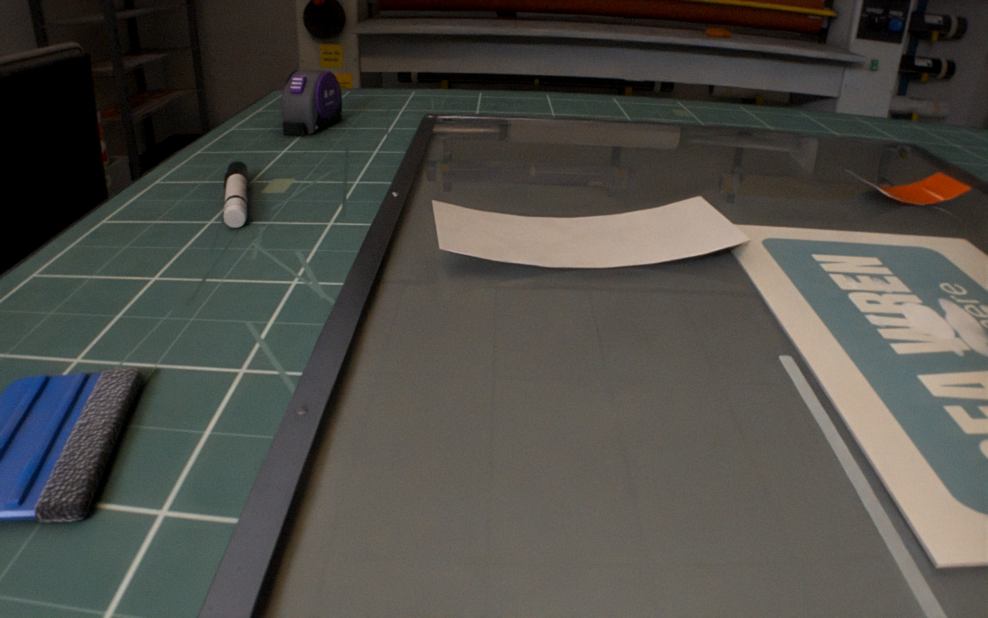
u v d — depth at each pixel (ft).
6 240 3.407
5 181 3.314
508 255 1.455
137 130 11.306
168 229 1.633
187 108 12.431
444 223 1.527
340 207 1.767
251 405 1.011
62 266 1.440
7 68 3.242
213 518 0.802
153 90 11.266
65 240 1.575
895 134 2.836
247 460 0.900
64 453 0.844
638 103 3.061
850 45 6.303
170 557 0.741
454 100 3.001
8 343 1.143
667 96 11.980
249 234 1.603
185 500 0.826
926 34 10.565
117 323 1.218
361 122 2.615
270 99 3.050
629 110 2.911
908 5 6.026
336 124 2.588
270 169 2.068
